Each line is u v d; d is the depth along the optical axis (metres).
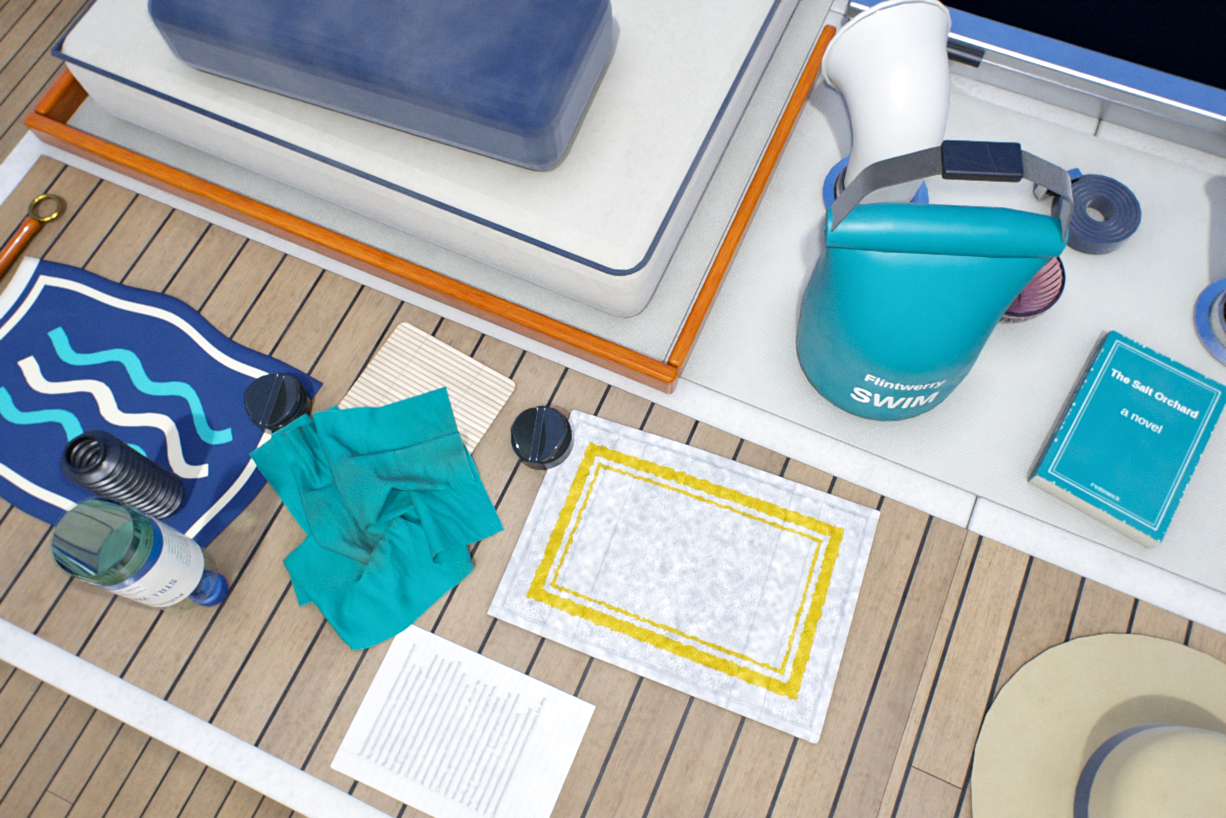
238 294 1.090
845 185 1.090
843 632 0.930
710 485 0.988
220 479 1.006
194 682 0.931
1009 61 1.131
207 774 1.464
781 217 1.111
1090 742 0.873
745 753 0.894
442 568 0.965
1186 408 0.985
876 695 0.911
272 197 1.138
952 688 0.912
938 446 1.002
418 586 0.957
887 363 0.878
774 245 1.097
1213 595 0.944
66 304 1.089
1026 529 0.972
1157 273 1.072
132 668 0.937
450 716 0.912
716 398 1.034
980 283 0.828
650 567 0.958
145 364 1.059
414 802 0.885
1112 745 0.851
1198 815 0.774
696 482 0.990
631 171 0.997
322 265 1.107
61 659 0.947
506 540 0.975
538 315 1.032
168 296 1.089
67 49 1.083
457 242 1.051
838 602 0.940
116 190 1.146
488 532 0.978
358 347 1.061
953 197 1.115
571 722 0.908
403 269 1.057
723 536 0.968
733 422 1.023
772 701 0.907
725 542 0.965
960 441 1.004
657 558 0.961
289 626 0.948
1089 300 1.061
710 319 1.064
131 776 1.466
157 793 1.456
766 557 0.959
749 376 1.037
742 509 0.978
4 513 0.999
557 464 0.995
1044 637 0.927
